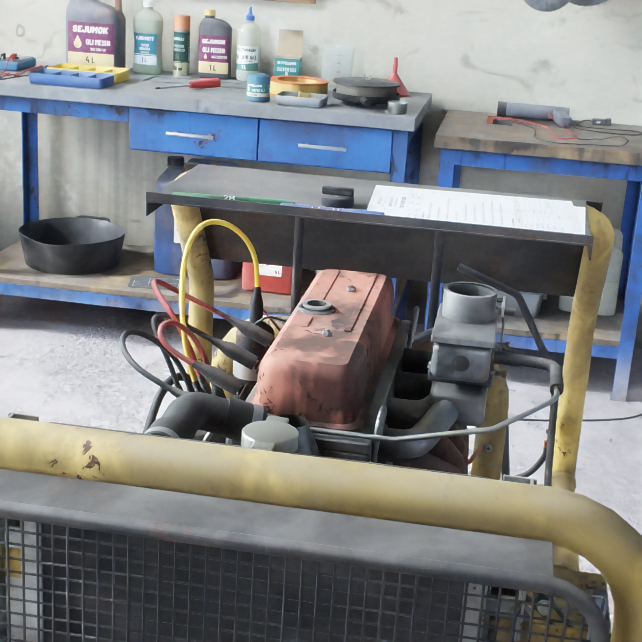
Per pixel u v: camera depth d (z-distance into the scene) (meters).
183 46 4.266
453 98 4.283
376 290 1.560
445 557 0.928
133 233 4.636
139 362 4.000
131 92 3.864
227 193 1.775
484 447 1.786
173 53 4.293
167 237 4.216
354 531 0.958
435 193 1.854
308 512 0.984
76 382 3.802
